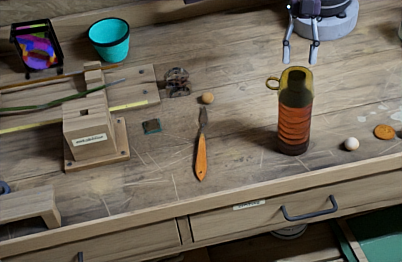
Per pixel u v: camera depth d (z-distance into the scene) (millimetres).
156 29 1458
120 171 1143
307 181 1104
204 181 1103
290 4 974
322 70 1288
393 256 1705
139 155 1167
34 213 971
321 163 1105
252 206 1154
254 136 1171
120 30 1388
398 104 1192
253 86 1275
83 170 1155
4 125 1251
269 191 1103
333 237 1806
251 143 1159
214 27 1439
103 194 1107
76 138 1100
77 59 1405
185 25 1457
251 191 1091
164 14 1455
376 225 1781
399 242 1734
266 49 1359
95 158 1153
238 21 1446
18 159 1194
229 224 1189
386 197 1232
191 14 1472
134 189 1108
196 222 1156
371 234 1761
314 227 1838
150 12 1441
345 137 1145
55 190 1126
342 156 1112
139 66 1345
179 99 1271
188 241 1210
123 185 1117
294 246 1797
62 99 1241
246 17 1454
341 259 1752
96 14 1414
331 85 1252
